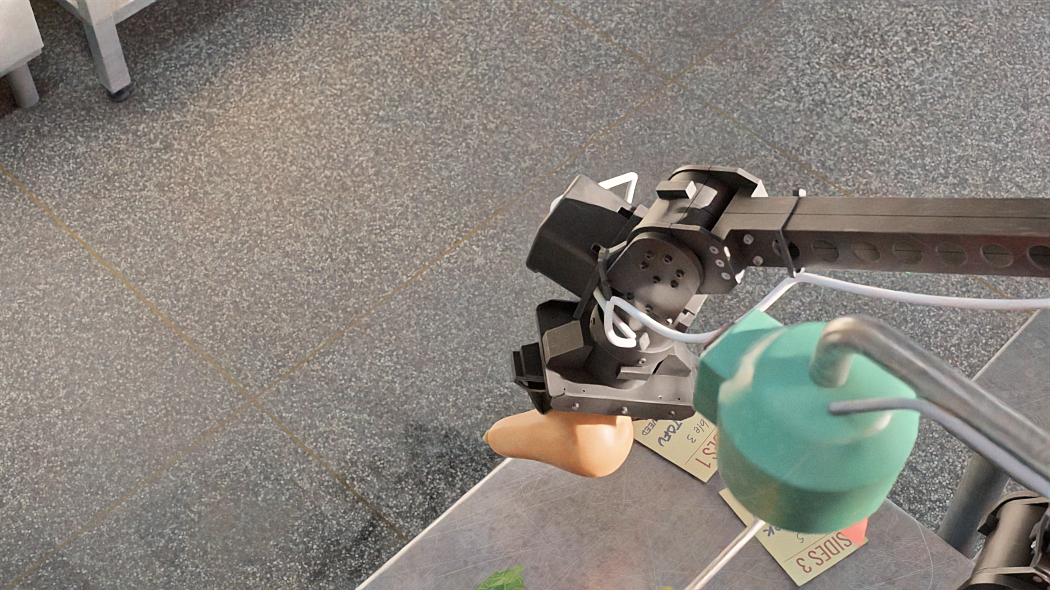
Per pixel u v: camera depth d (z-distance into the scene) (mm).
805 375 614
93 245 2297
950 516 1378
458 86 2517
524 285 2252
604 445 1101
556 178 2388
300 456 2063
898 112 2485
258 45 2578
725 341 647
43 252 2288
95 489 2028
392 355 2170
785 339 629
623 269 973
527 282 2256
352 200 2357
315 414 2106
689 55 2567
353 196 2362
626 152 2424
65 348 2175
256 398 2122
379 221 2330
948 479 2045
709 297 2240
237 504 2015
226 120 2465
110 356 2167
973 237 821
